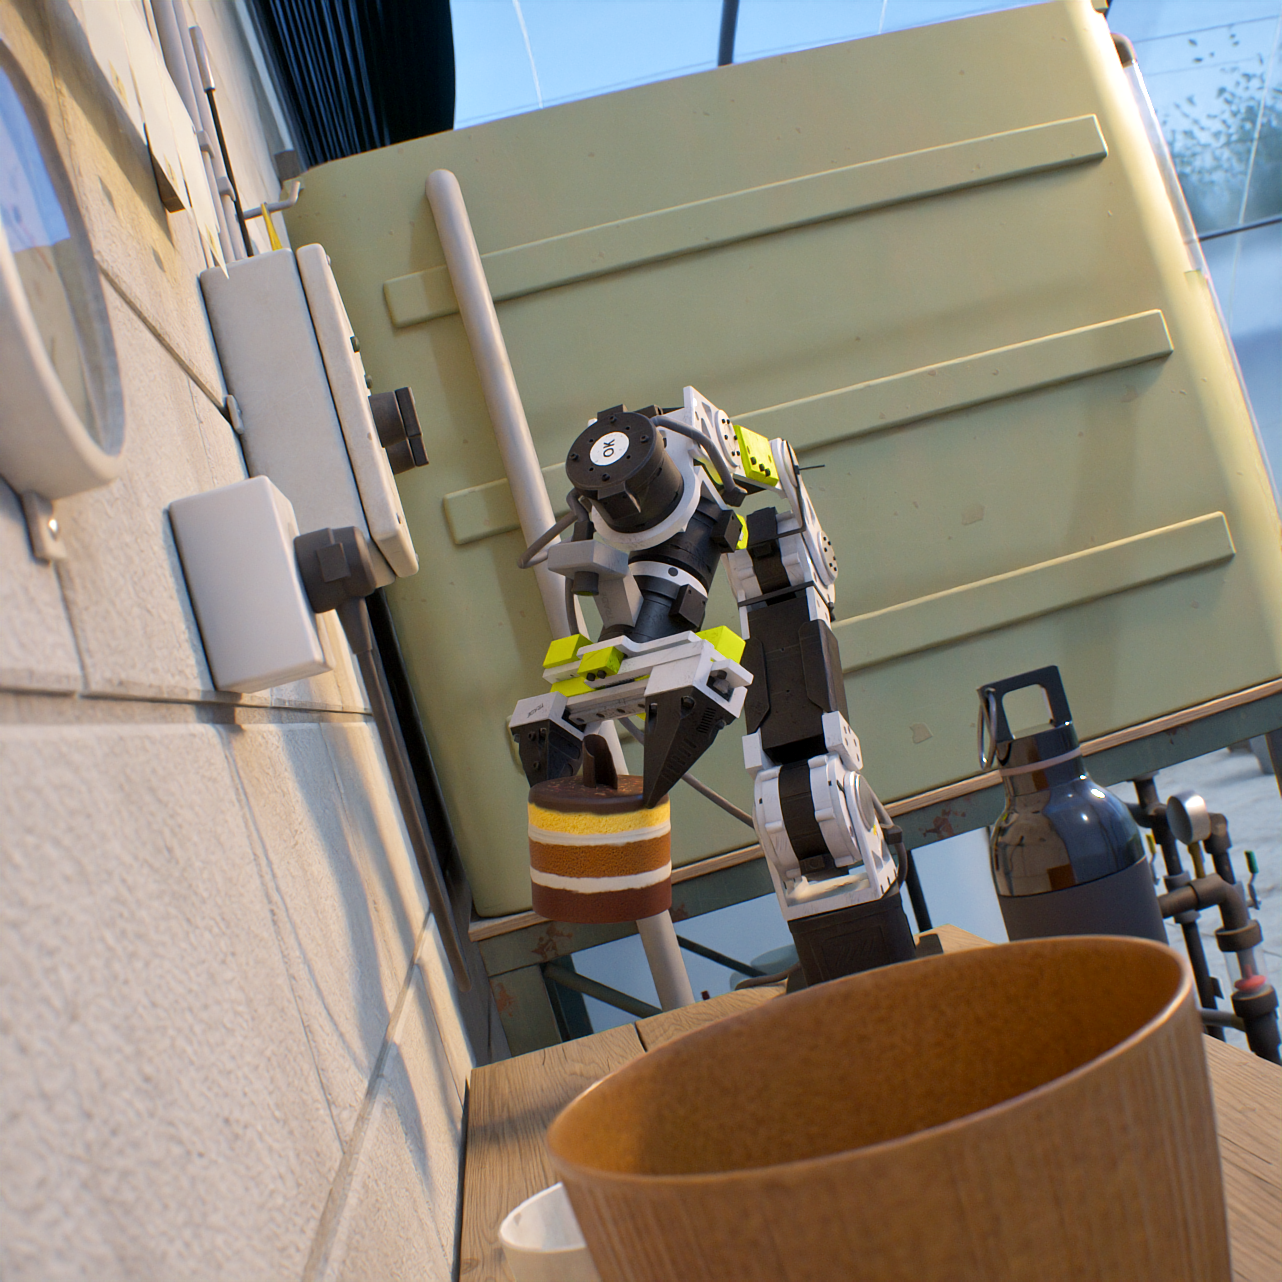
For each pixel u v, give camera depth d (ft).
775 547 4.146
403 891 4.242
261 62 11.432
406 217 4.980
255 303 3.324
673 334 5.037
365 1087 2.453
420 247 4.979
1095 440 5.148
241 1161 1.490
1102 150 5.179
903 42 5.161
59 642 1.387
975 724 5.062
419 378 4.958
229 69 6.783
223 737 2.145
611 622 3.255
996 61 5.188
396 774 2.340
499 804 4.923
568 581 4.062
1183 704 5.130
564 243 4.995
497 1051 6.280
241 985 1.756
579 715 3.316
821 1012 1.764
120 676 1.593
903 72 5.155
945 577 5.077
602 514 3.240
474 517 4.925
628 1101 1.640
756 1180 1.180
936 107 5.159
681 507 3.232
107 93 2.627
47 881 1.157
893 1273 1.163
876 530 5.064
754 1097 1.735
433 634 4.952
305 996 2.168
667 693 3.035
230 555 2.156
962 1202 1.156
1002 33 5.196
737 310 5.060
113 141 2.564
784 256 5.084
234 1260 1.340
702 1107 1.704
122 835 1.425
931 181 5.116
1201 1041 1.347
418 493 4.945
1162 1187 1.227
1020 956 1.685
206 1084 1.449
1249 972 6.379
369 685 2.305
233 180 4.144
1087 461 5.141
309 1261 1.709
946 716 5.054
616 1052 4.108
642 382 5.021
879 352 5.096
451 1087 3.907
